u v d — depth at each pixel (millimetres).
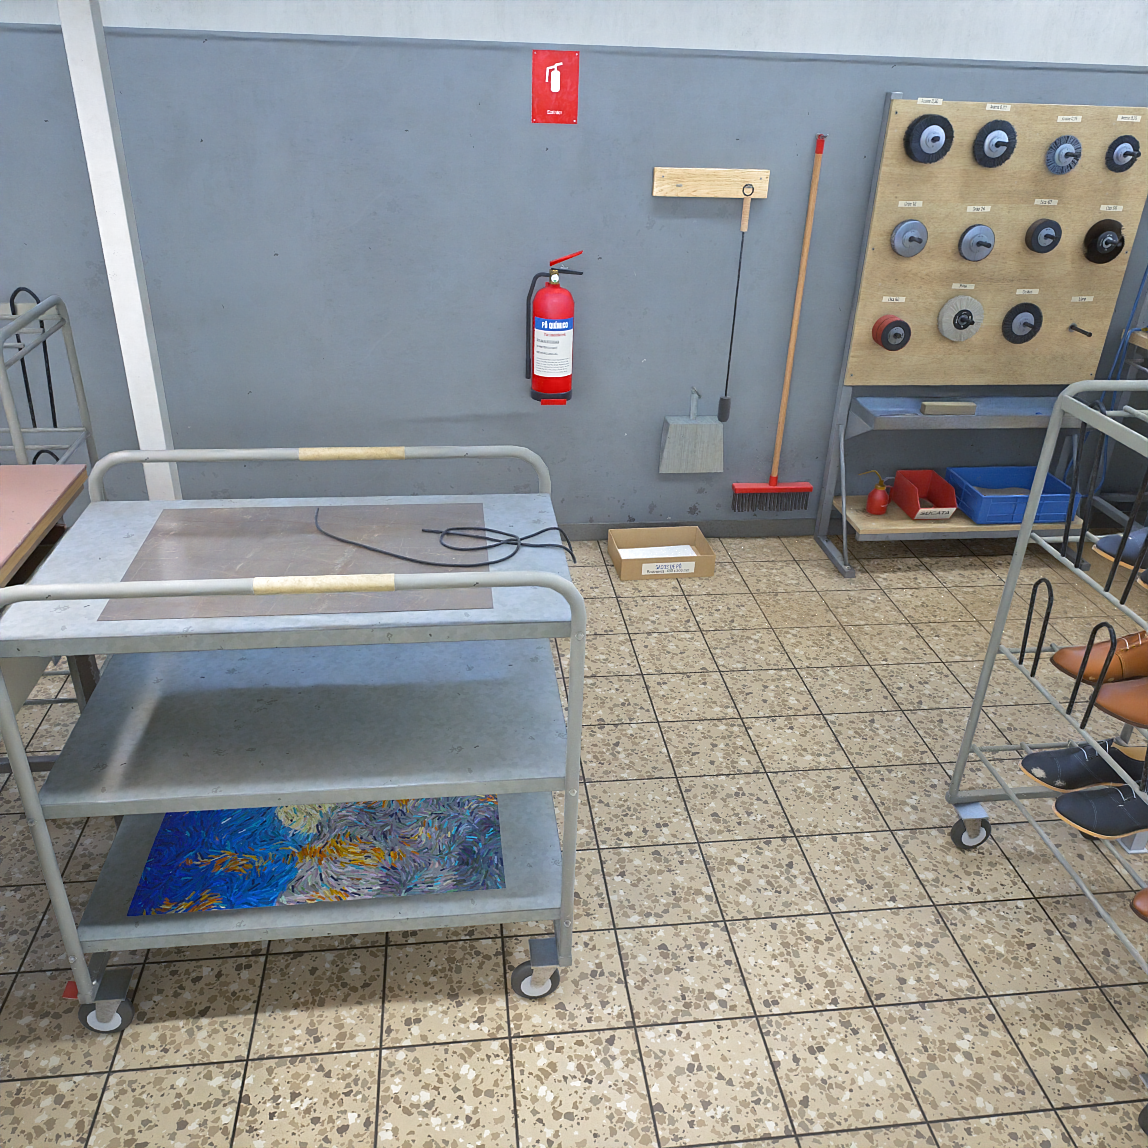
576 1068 1866
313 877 1927
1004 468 3928
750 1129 1770
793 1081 1857
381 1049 1889
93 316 3303
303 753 1763
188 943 1806
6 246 3170
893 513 3783
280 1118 1760
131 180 3124
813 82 3231
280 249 3275
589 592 3538
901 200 3350
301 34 2989
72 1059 1849
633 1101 1811
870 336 3566
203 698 1902
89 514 1876
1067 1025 1986
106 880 1904
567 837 1764
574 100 3167
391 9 2990
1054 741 2834
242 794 1662
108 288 3267
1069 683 3108
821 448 3863
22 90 2973
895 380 3659
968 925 2211
